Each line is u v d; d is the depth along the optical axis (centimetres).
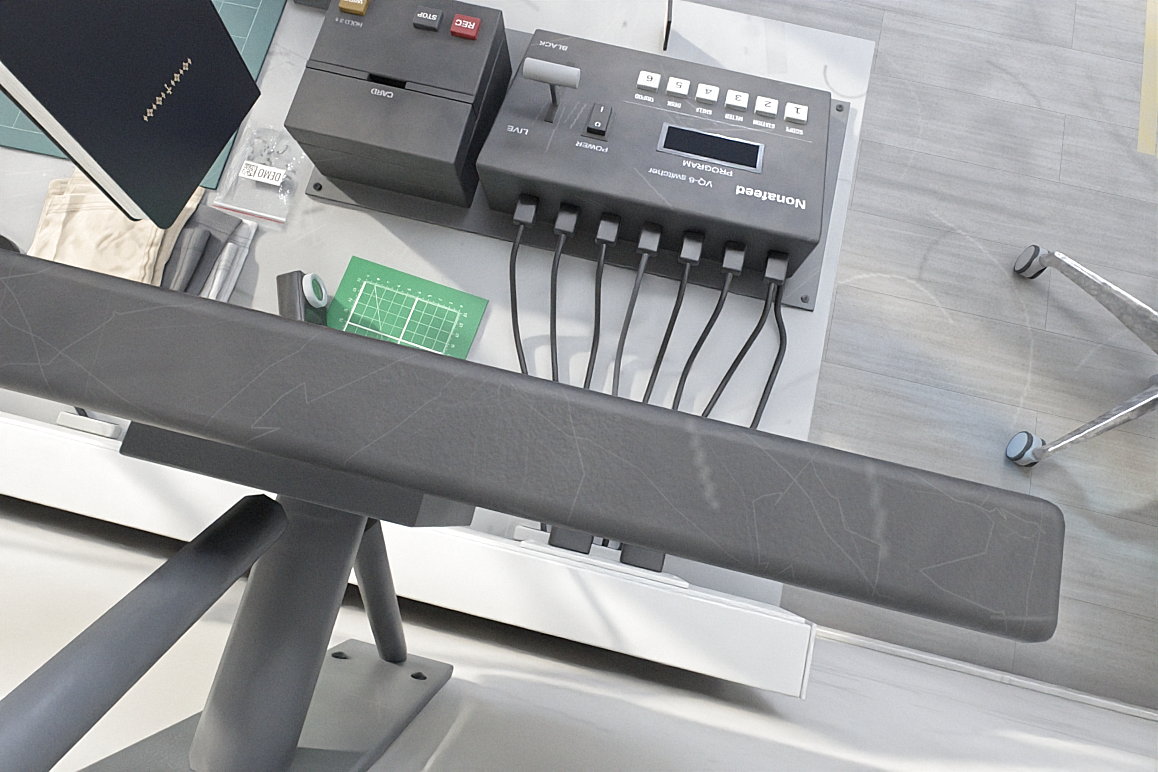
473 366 10.9
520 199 53.9
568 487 10.4
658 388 55.7
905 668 97.7
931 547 10.2
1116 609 124.9
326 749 20.7
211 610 36.2
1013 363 135.3
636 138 54.0
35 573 34.9
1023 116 147.8
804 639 42.9
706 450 10.5
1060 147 146.2
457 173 52.7
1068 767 52.3
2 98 60.8
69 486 44.6
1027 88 149.4
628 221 54.4
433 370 10.8
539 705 33.7
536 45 58.8
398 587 43.4
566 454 10.5
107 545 46.1
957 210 142.7
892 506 10.4
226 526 14.9
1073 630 124.0
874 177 144.2
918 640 123.4
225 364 10.8
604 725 33.0
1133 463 131.0
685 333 56.8
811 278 57.6
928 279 139.1
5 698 10.5
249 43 62.3
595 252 57.9
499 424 10.6
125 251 55.3
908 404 133.2
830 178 59.7
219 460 16.4
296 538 18.5
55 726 10.4
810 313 57.3
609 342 56.6
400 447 10.5
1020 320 137.3
